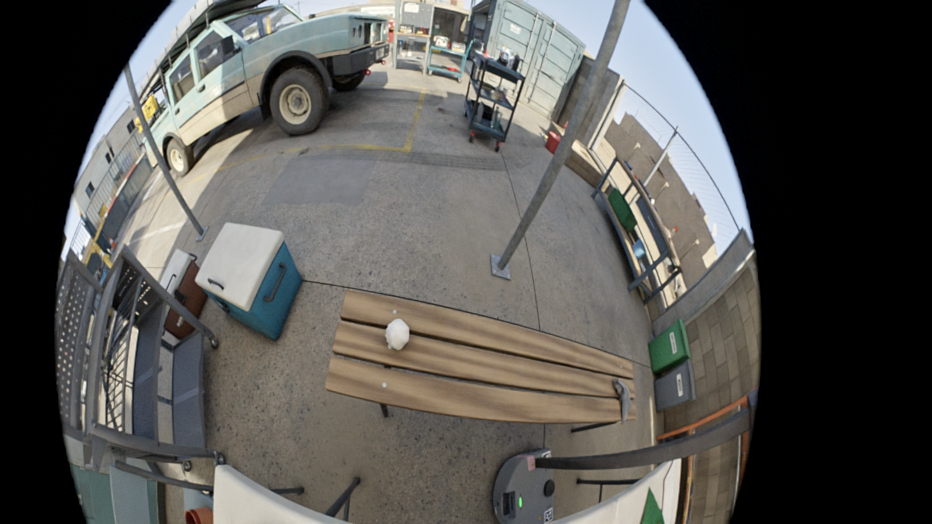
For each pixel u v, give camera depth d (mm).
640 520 213
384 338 642
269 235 851
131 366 744
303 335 1085
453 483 919
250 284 760
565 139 552
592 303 1392
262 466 838
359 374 601
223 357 983
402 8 1962
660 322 1338
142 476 171
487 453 975
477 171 1738
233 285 751
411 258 1302
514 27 1851
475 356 649
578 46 1380
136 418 336
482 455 970
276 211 1377
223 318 1060
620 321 1395
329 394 1004
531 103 3327
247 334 1049
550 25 1373
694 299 671
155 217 1430
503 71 1143
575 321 1298
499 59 1195
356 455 926
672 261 919
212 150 1939
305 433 929
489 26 2214
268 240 841
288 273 1020
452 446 977
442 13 4527
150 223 1390
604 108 1688
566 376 656
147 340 468
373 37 1367
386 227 1371
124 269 254
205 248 1233
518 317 1244
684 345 750
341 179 1525
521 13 1475
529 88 3006
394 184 1536
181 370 778
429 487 906
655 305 1438
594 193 2093
